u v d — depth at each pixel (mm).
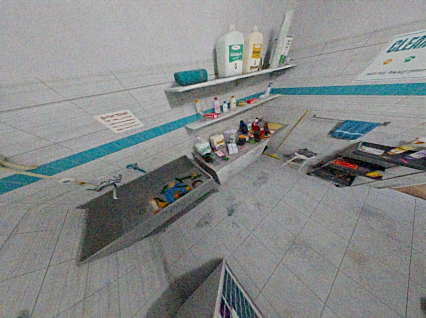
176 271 1050
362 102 948
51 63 392
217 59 672
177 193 1209
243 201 1510
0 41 322
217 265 972
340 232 1102
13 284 447
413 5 585
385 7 633
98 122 579
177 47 570
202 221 1380
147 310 696
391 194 1311
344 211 1242
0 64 343
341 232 1101
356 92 930
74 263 621
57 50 383
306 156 1480
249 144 1307
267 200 1473
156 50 531
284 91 1299
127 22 429
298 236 1125
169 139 945
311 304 805
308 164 1856
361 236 1057
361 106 969
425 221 1075
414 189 1317
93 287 603
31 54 361
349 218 1183
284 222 1242
